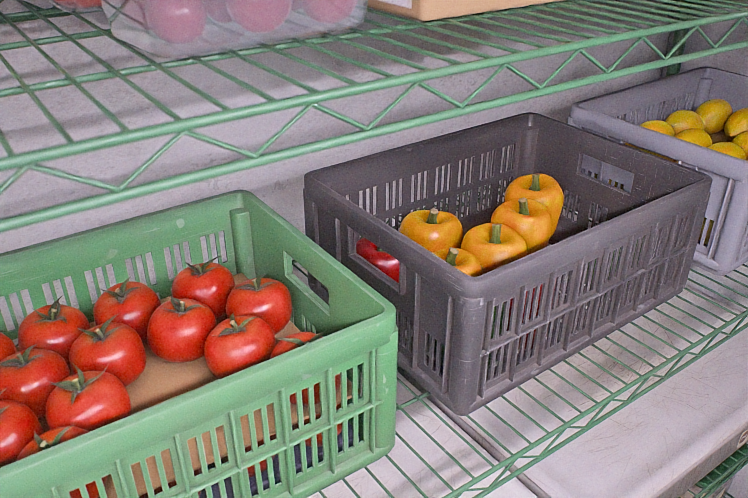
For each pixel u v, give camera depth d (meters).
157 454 0.481
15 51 0.712
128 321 0.643
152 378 0.627
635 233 0.728
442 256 0.790
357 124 0.374
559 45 0.442
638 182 0.877
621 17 0.526
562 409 1.127
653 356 1.246
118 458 0.453
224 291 0.688
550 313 0.705
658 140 0.924
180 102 0.843
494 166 0.993
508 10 0.556
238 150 0.338
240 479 0.532
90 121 0.789
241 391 0.493
